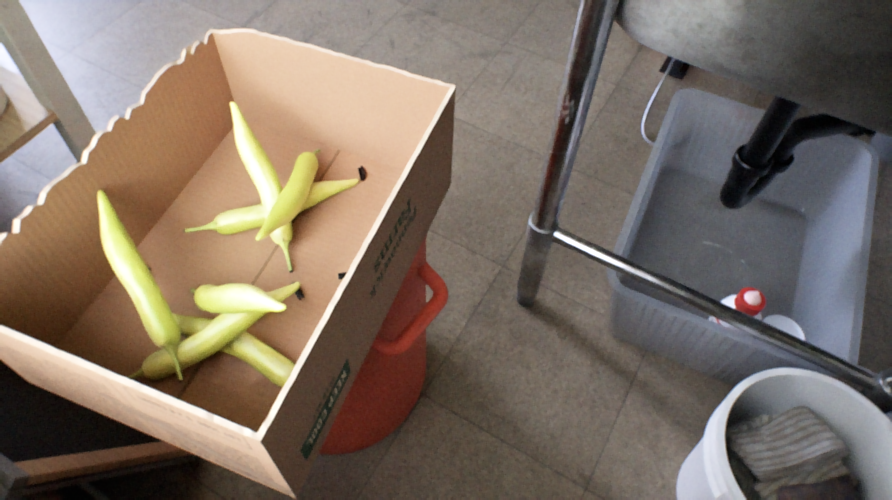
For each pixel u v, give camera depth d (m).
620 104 1.543
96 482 1.023
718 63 0.686
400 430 1.081
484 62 1.620
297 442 0.496
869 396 0.905
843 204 1.380
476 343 1.175
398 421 1.042
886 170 1.438
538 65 1.618
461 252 1.289
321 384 0.509
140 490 1.017
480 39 1.672
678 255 1.295
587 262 1.281
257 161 0.659
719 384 1.139
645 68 1.619
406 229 0.611
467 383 1.131
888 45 0.582
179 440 0.534
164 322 0.561
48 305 0.582
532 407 1.108
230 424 0.427
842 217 1.359
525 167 1.422
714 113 1.531
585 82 0.772
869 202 1.384
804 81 0.647
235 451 0.479
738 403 0.941
